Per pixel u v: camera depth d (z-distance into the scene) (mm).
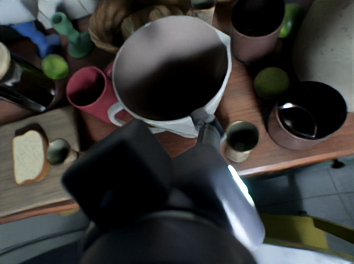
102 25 488
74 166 56
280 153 377
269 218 949
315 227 896
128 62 282
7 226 797
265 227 943
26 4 194
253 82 421
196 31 270
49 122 480
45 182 442
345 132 364
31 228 878
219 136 126
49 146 352
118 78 266
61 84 524
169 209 55
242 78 428
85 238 69
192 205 56
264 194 1177
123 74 277
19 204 441
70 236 1074
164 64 327
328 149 362
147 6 520
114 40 507
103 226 59
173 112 413
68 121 469
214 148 76
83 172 54
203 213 56
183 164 71
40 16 550
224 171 62
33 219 894
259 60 414
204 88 360
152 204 56
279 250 339
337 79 320
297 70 394
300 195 1138
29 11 197
